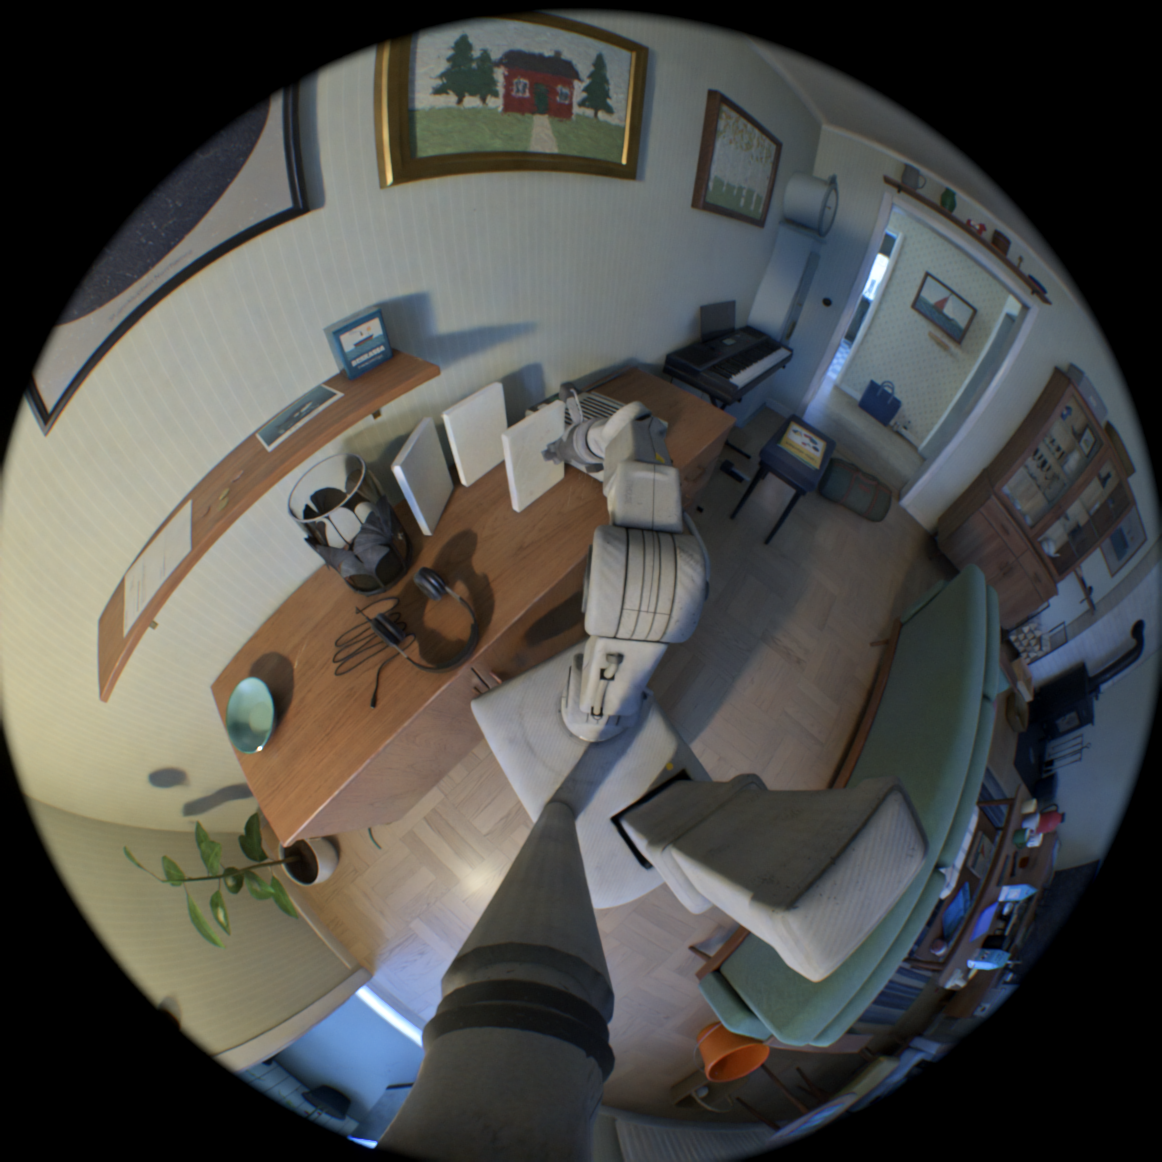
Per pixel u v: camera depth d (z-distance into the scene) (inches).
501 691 22.89
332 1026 18.76
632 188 20.61
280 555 23.92
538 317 28.69
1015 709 44.37
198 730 21.98
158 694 16.30
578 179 17.17
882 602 63.55
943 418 79.39
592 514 30.75
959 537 57.69
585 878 6.78
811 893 4.15
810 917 3.87
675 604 8.08
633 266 30.82
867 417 103.61
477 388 30.17
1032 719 45.70
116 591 10.10
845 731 50.87
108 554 8.95
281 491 20.87
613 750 21.14
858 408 106.07
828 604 62.70
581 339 35.20
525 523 30.07
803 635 59.44
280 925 24.20
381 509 21.46
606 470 11.40
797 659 57.26
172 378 8.49
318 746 20.68
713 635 59.05
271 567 23.66
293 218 7.28
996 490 43.28
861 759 37.70
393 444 27.26
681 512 9.11
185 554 11.46
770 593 63.29
